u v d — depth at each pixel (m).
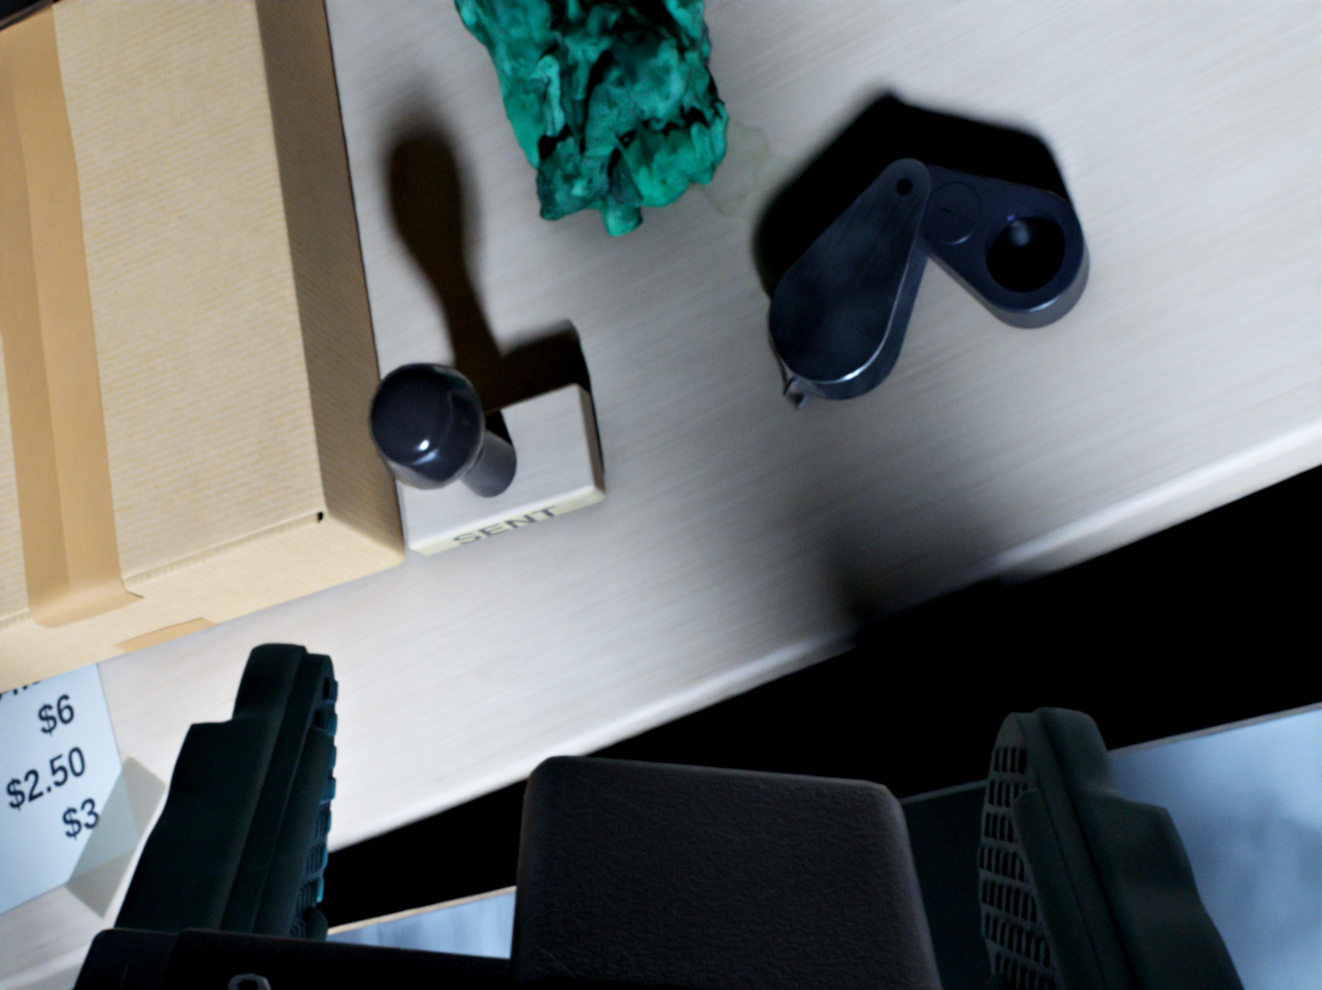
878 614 0.545
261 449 0.561
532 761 0.579
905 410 0.548
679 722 0.580
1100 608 0.713
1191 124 0.527
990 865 0.271
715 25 0.583
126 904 0.218
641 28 0.536
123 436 0.581
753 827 0.170
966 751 1.332
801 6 0.574
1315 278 0.511
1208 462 0.515
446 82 0.616
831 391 0.555
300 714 0.255
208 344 0.573
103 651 0.626
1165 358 0.523
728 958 0.154
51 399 0.589
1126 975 0.215
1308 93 0.517
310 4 0.621
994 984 0.256
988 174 0.547
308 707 0.257
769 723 0.725
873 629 0.549
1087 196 0.535
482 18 0.575
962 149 0.550
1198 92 0.527
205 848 0.227
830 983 0.152
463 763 0.586
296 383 0.559
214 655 0.624
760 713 0.704
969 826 0.509
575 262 0.592
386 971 0.191
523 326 0.596
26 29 0.612
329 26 0.635
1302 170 0.515
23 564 0.589
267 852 0.228
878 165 0.559
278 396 0.561
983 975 0.503
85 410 0.586
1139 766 0.495
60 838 0.637
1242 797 0.485
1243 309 0.516
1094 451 0.527
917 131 0.556
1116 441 0.525
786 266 0.566
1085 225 0.535
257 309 0.568
